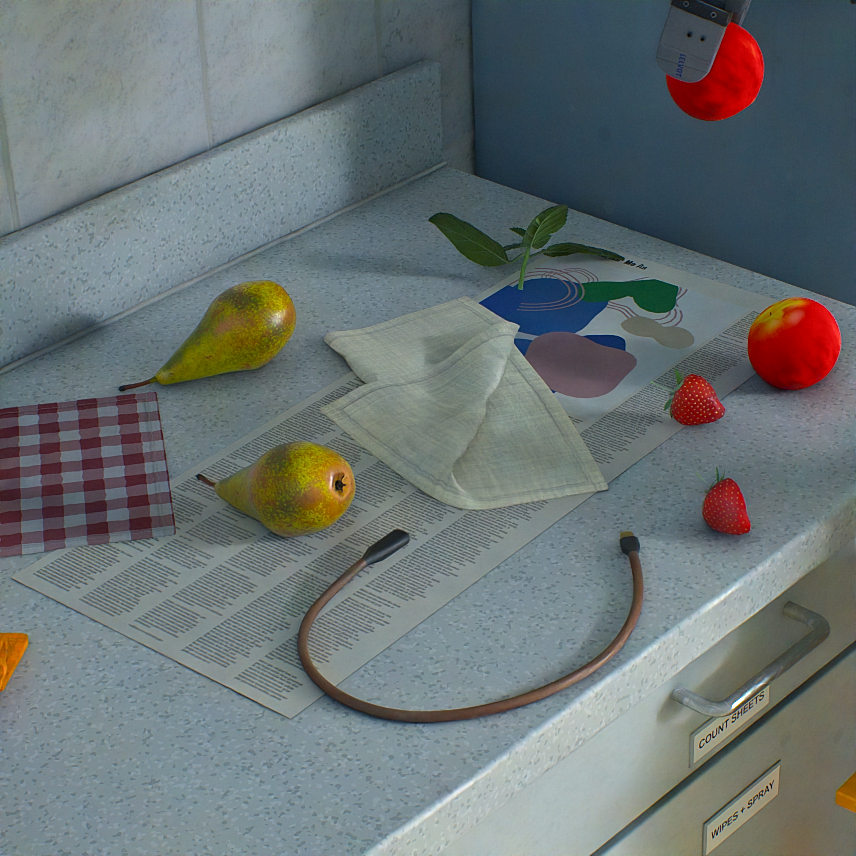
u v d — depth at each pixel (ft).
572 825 4.720
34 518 4.941
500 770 4.177
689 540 4.786
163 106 5.766
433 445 5.086
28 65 5.390
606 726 4.689
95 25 5.505
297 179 6.124
